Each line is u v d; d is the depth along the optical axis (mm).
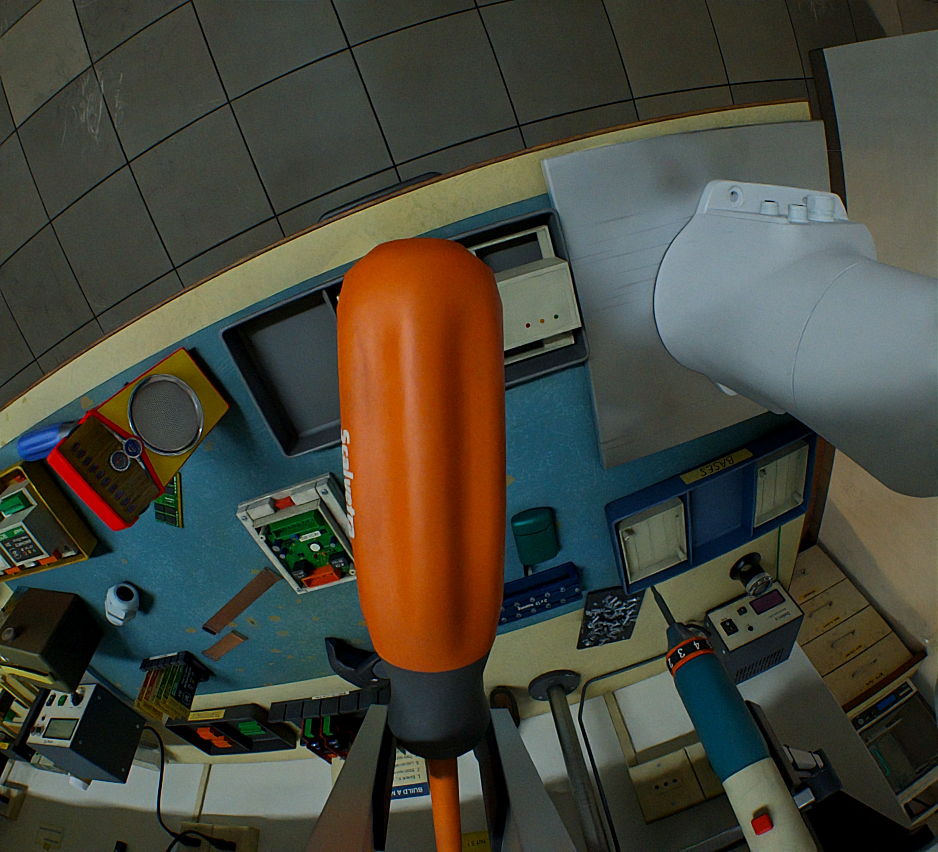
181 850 496
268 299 314
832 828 286
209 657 499
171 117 903
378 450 68
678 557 462
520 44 923
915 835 162
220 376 336
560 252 298
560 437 393
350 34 875
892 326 147
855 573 1551
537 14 885
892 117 758
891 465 152
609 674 593
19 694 525
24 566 371
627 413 375
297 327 322
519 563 460
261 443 367
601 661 580
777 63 941
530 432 388
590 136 284
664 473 426
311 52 885
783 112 275
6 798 558
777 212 265
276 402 346
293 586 425
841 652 1323
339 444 375
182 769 680
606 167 282
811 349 193
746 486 434
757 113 276
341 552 402
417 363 63
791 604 498
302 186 1043
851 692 1173
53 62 741
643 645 575
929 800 905
